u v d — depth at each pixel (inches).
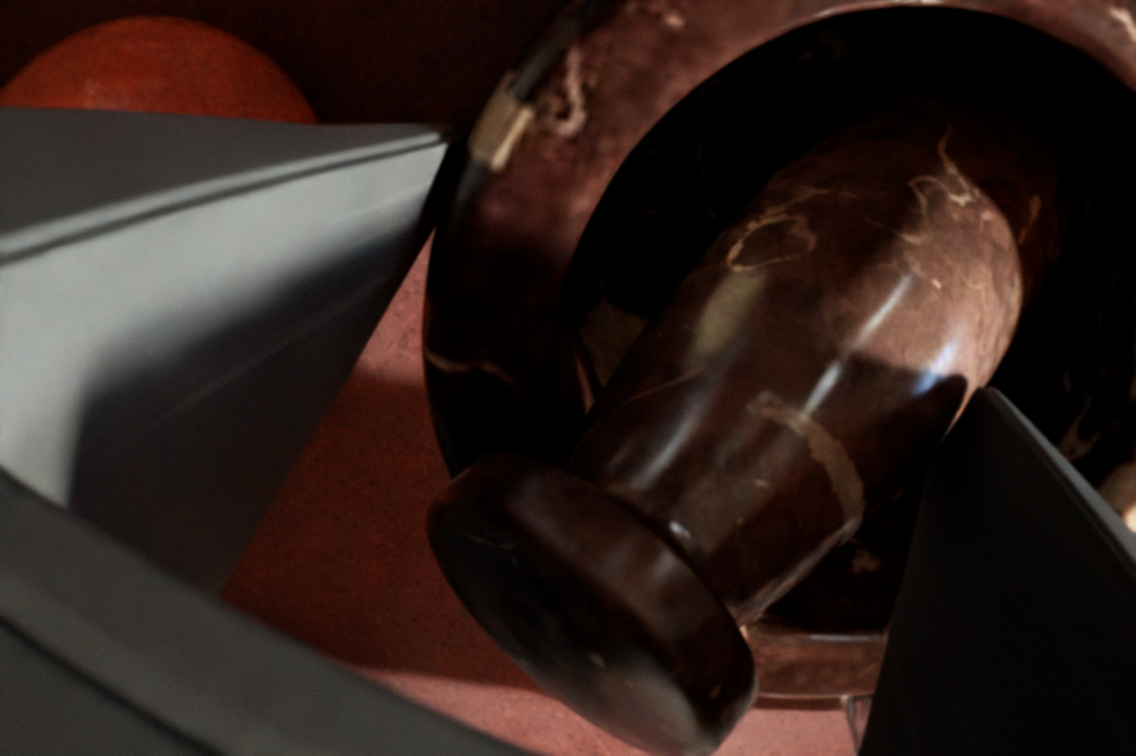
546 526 2.89
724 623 2.89
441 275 3.54
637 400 3.50
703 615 2.86
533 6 6.69
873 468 3.51
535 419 3.82
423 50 6.84
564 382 4.48
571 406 4.49
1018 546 2.97
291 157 2.27
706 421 3.34
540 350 3.69
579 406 4.70
